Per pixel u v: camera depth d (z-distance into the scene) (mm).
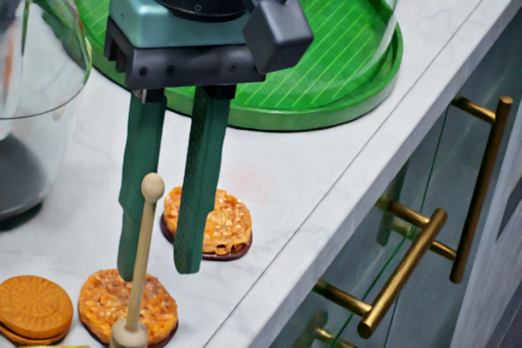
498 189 1832
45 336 852
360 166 1072
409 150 1144
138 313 836
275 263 966
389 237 1296
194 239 883
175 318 888
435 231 1230
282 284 951
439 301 1677
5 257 912
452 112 1368
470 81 1398
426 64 1204
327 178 1052
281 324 960
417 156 1288
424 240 1214
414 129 1135
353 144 1092
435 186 1415
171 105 1068
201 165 864
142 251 816
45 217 950
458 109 1390
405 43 1223
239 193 1015
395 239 1323
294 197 1026
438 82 1187
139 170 846
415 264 1192
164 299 899
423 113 1149
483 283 1973
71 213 959
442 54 1222
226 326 909
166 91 1065
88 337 875
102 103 1061
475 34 1261
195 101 863
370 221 1203
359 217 1063
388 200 1239
